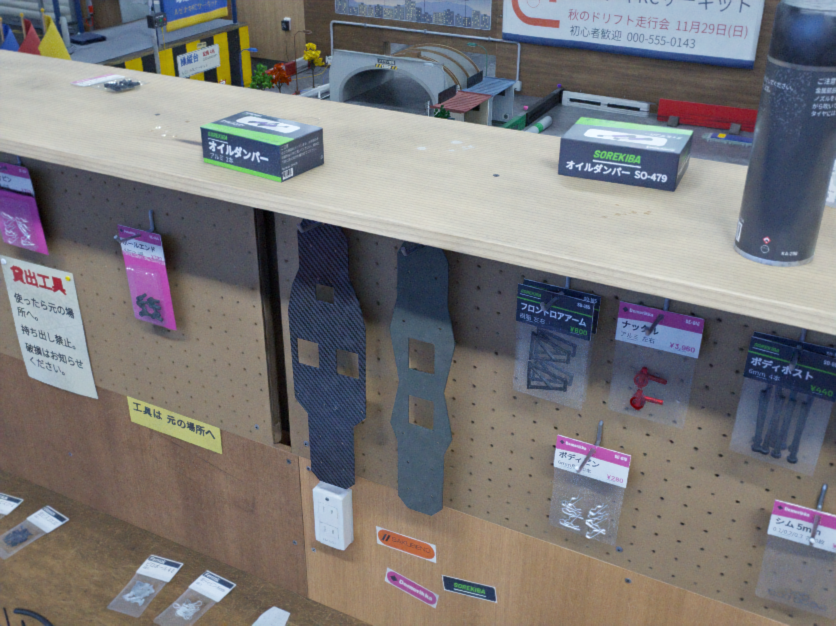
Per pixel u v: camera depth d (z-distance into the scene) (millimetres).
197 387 1297
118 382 1378
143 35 6176
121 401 1394
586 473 1012
